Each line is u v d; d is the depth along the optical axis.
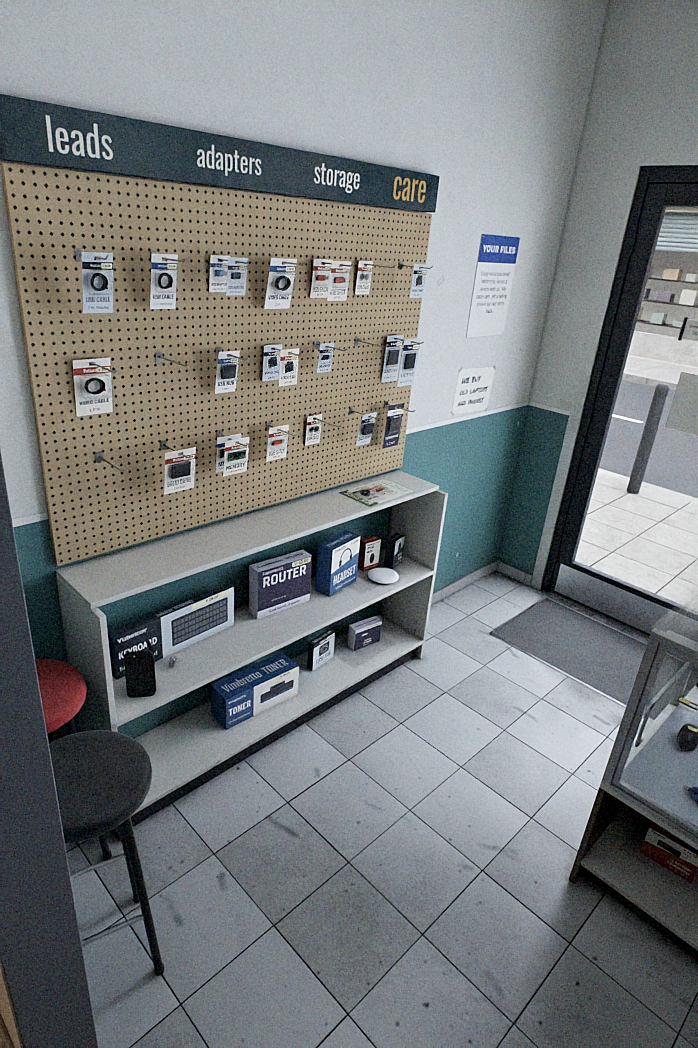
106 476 1.790
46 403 1.603
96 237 1.548
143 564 1.865
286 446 2.169
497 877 1.967
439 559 3.311
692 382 2.834
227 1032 1.539
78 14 1.382
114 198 1.546
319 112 1.885
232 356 1.857
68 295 1.550
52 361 1.577
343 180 1.988
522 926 1.831
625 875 1.884
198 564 1.888
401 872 1.959
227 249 1.807
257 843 2.015
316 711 2.549
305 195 1.909
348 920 1.811
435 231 2.418
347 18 1.841
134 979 1.631
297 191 1.884
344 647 2.820
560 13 2.483
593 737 2.565
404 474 2.733
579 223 2.978
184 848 1.981
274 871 1.932
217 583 2.262
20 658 0.857
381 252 2.230
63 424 1.652
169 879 1.885
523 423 3.433
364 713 2.597
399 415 2.537
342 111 1.940
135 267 1.641
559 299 3.137
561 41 2.546
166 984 1.626
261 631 2.249
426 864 1.990
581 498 3.335
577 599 3.499
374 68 1.967
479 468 3.272
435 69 2.139
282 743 2.414
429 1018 1.598
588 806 2.244
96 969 1.646
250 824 2.078
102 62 1.446
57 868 1.036
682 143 2.607
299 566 2.354
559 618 3.365
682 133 2.598
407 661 2.937
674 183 2.682
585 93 2.781
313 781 2.258
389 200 2.151
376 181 2.082
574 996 1.669
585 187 2.920
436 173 2.314
